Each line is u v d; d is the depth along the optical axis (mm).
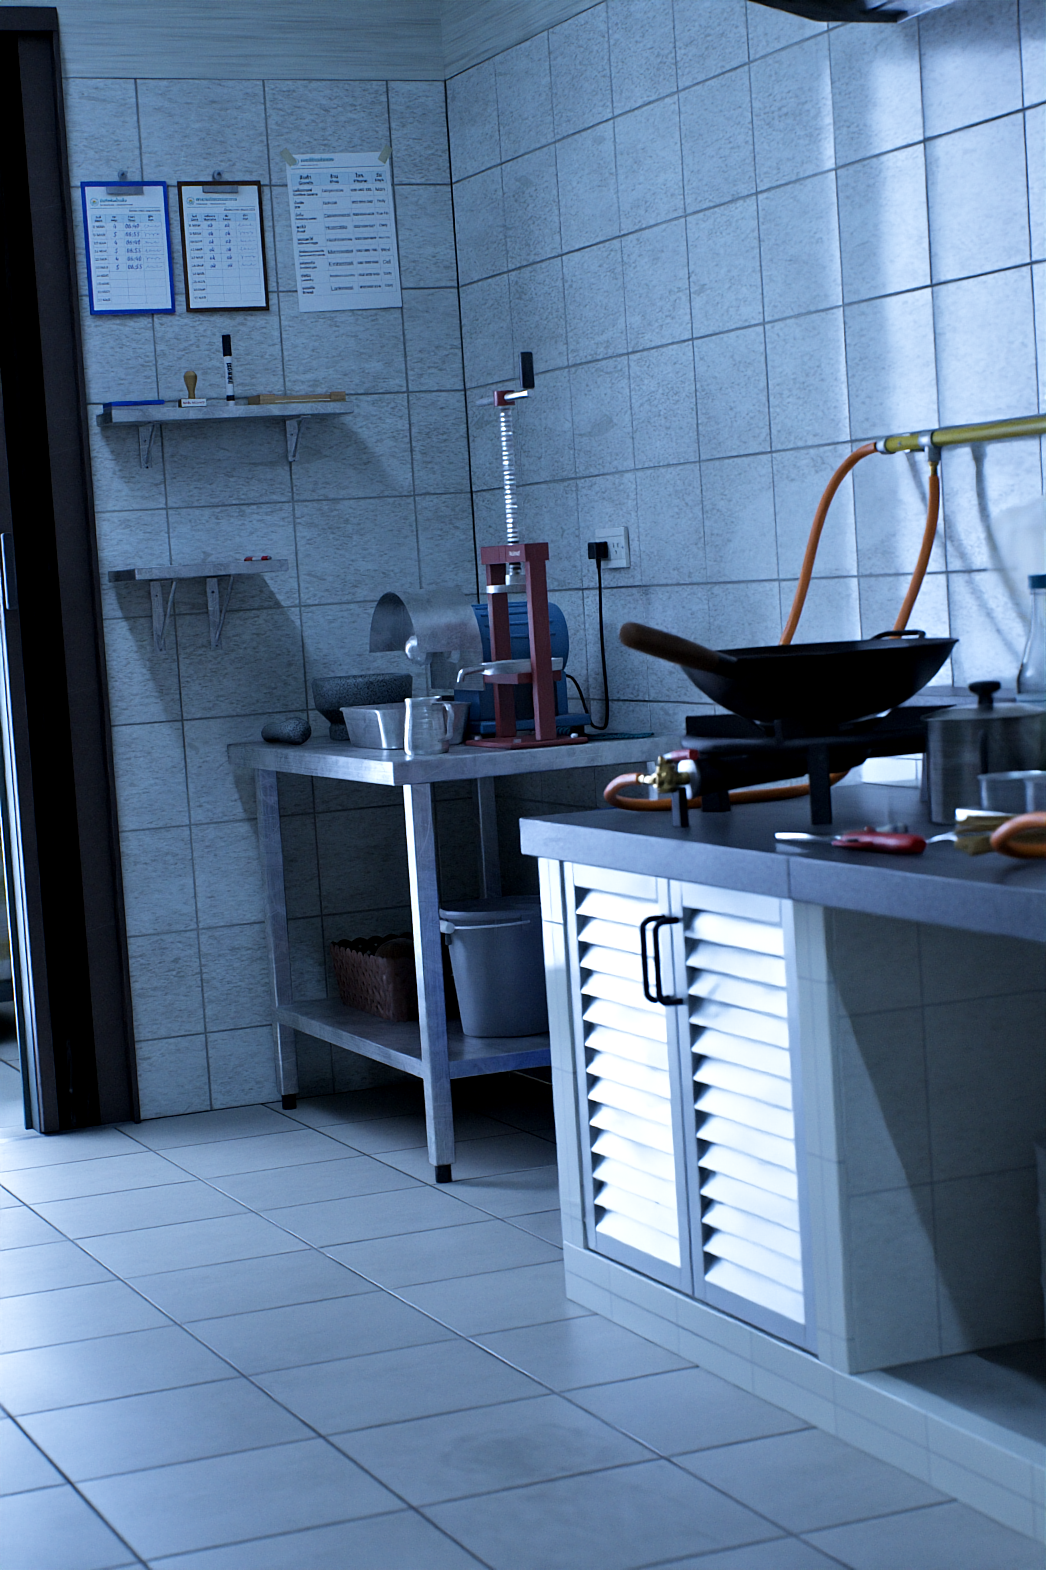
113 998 5359
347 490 5498
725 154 4499
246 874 5455
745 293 4480
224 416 5272
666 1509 2990
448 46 5503
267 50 5394
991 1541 2832
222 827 5431
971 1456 2923
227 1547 2960
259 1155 4990
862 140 4109
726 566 4623
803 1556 2824
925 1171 3180
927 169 3956
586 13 4922
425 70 5519
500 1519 2993
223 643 5415
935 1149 3183
